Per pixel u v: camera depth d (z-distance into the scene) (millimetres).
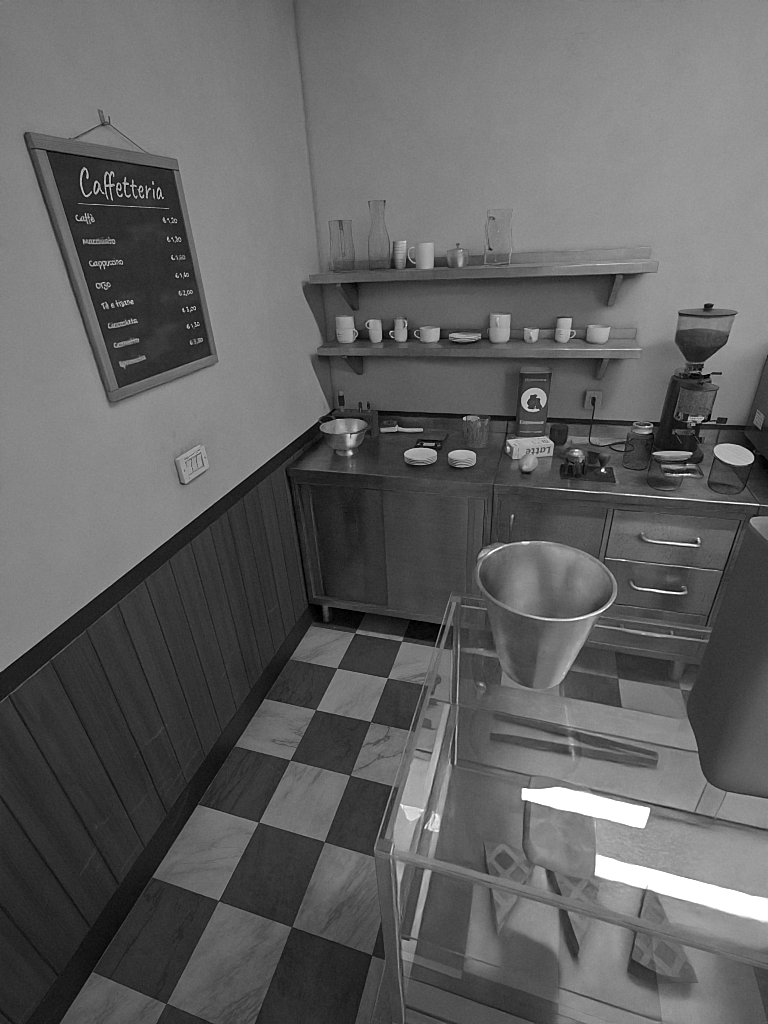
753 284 1942
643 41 1716
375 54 1941
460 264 2090
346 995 1364
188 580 1676
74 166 1129
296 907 1551
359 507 2273
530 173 1978
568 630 513
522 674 580
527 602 643
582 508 1946
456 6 1810
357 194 2187
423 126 2005
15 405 1068
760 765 446
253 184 1804
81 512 1251
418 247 2084
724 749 452
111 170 1221
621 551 1984
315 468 2204
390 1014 655
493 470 2092
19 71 1009
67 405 1185
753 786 458
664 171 1860
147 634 1516
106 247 1229
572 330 2101
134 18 1256
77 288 1163
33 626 1158
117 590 1387
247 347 1869
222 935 1497
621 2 1688
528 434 2291
